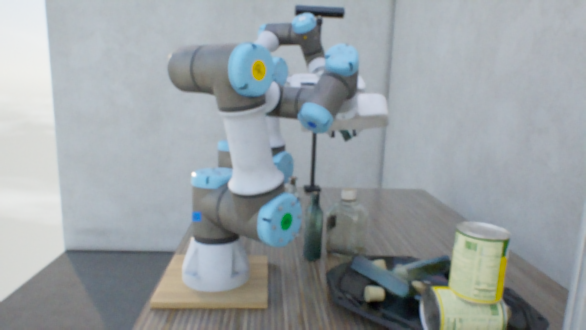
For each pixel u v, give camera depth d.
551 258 1.022
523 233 1.138
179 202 2.657
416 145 2.024
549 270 1.028
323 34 2.489
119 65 2.481
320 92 0.755
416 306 0.750
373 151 2.639
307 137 2.606
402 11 2.315
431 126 1.834
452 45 1.635
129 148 2.578
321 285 0.822
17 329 1.855
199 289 0.758
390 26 2.494
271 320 0.696
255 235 0.673
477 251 0.614
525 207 1.132
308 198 1.436
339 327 0.683
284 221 0.676
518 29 1.187
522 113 1.157
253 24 2.463
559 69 1.010
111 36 2.447
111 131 2.554
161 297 0.731
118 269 2.456
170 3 2.424
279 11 2.454
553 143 1.025
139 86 2.508
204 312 0.713
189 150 2.595
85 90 2.501
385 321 0.654
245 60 0.569
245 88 0.584
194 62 0.622
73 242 2.683
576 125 0.948
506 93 1.240
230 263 0.766
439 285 0.828
